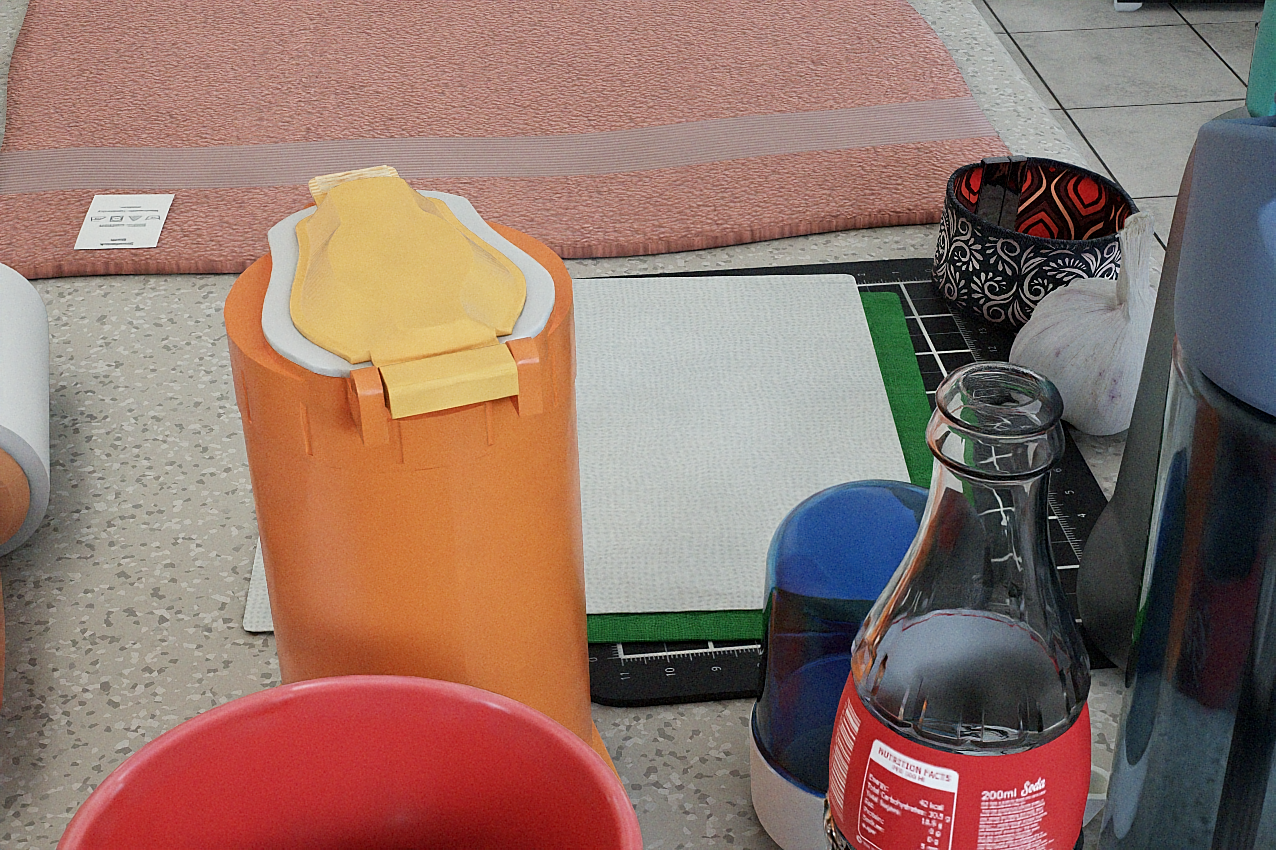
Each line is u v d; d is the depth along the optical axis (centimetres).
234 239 79.7
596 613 60.3
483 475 45.2
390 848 44.8
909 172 84.8
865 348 73.0
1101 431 67.6
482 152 86.6
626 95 91.5
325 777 43.9
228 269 78.3
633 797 54.6
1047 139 88.7
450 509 45.3
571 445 47.6
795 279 77.2
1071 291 68.3
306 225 47.8
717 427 68.7
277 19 98.9
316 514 45.7
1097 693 58.1
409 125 88.8
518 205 82.2
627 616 60.3
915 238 81.0
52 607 61.3
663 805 54.3
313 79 92.9
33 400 63.8
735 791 54.8
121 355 73.5
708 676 58.2
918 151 86.5
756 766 52.0
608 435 68.2
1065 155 87.4
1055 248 72.3
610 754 56.0
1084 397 67.0
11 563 63.1
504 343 42.9
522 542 46.8
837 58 94.9
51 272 78.0
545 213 81.6
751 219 81.2
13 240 79.6
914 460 67.2
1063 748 40.2
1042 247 72.4
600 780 40.9
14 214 81.5
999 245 72.9
